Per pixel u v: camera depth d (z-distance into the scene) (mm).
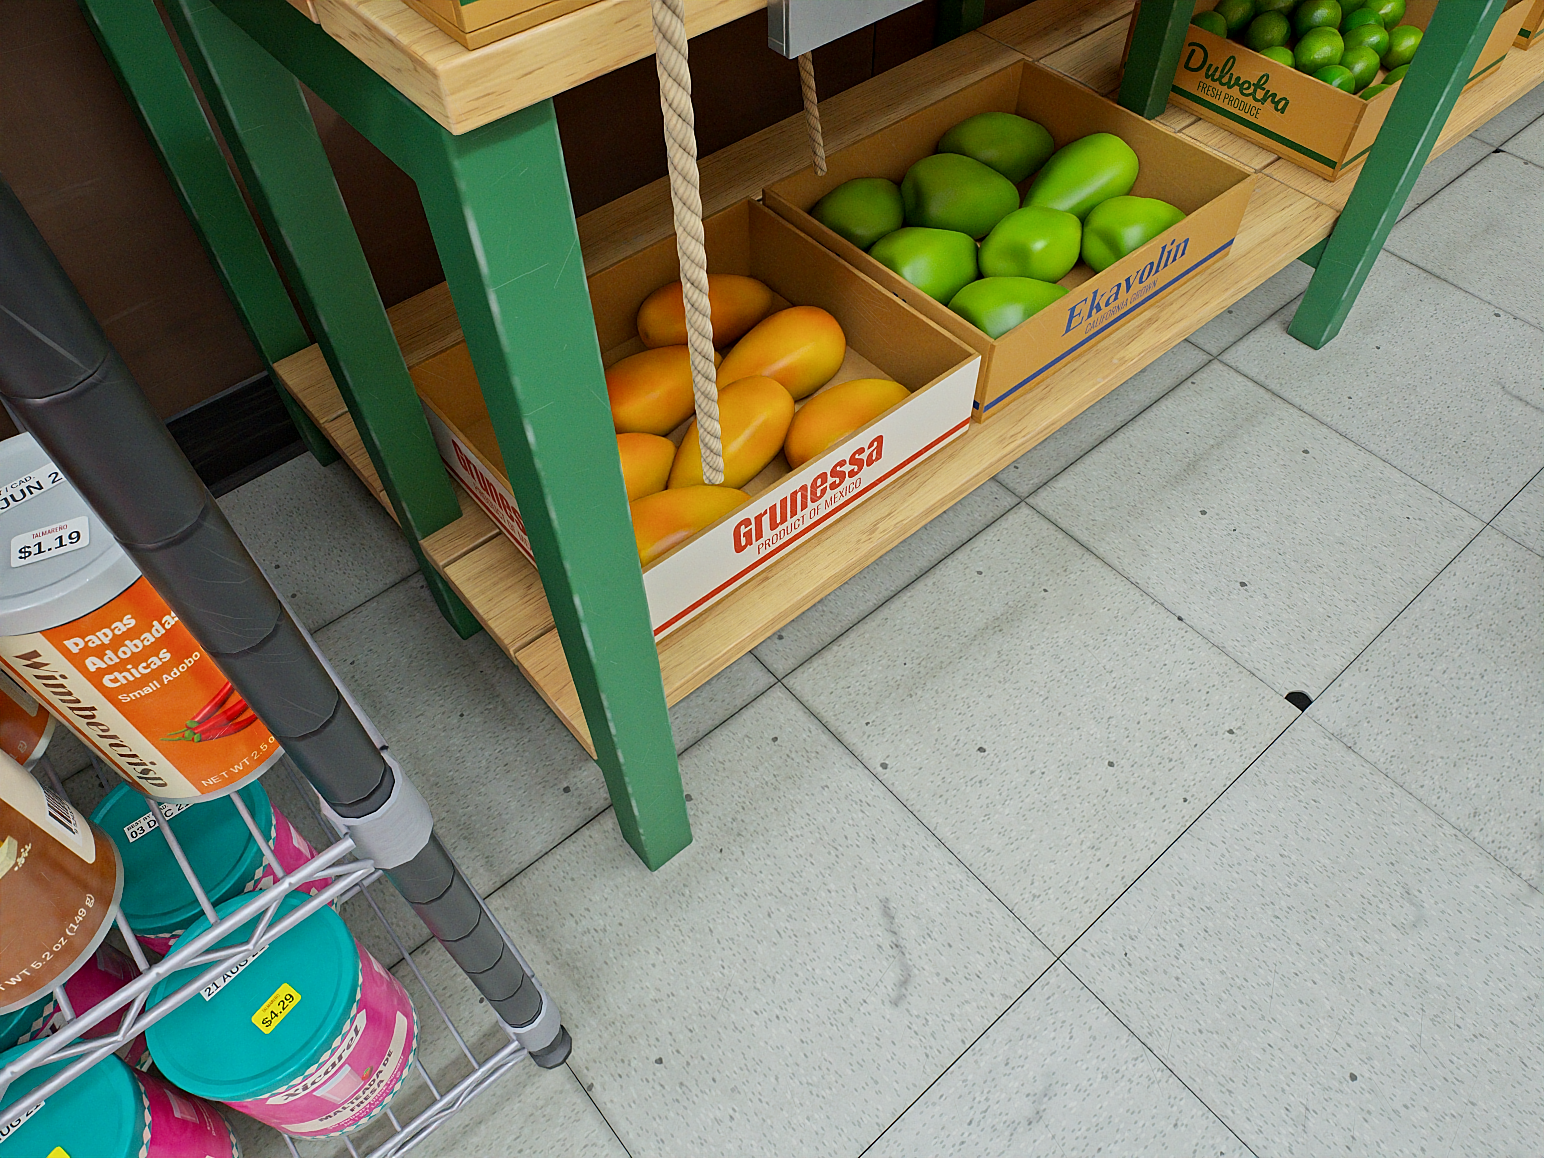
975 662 910
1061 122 1079
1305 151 1091
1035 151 1038
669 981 754
